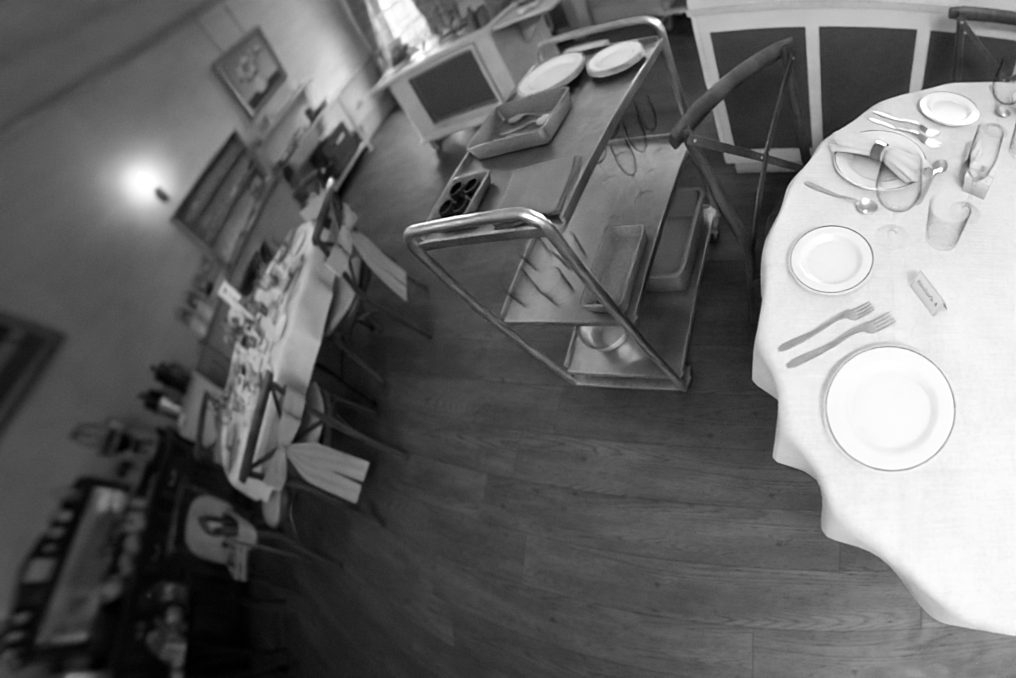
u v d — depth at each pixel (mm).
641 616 1113
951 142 982
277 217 1217
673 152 1261
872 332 738
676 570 1193
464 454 1293
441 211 668
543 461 1318
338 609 768
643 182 1199
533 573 1130
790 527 1278
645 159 1248
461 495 1217
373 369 1413
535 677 950
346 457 883
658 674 1029
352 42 1688
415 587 995
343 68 1720
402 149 2298
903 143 952
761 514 1293
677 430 1405
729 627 1123
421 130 1950
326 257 863
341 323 1034
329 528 967
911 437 657
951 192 902
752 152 1046
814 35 1338
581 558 1179
